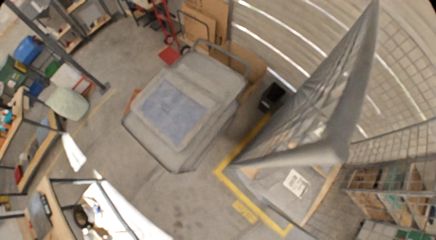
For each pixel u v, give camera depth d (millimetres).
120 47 2248
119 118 1807
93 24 2373
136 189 1532
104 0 2266
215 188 1545
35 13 1070
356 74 116
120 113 1830
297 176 693
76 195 1462
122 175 1578
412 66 422
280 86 1514
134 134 852
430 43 257
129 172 1592
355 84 108
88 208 1190
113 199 1482
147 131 857
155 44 2212
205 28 1693
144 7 1472
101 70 2096
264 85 1901
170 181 1568
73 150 1664
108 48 2268
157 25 2192
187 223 1424
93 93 1953
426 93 399
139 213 1444
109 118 1810
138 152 1668
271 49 1380
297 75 1365
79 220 1123
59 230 602
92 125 1782
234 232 1390
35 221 557
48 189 693
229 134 1728
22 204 1287
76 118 1716
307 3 760
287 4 882
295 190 671
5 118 764
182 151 820
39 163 1447
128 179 1566
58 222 621
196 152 1173
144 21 2467
